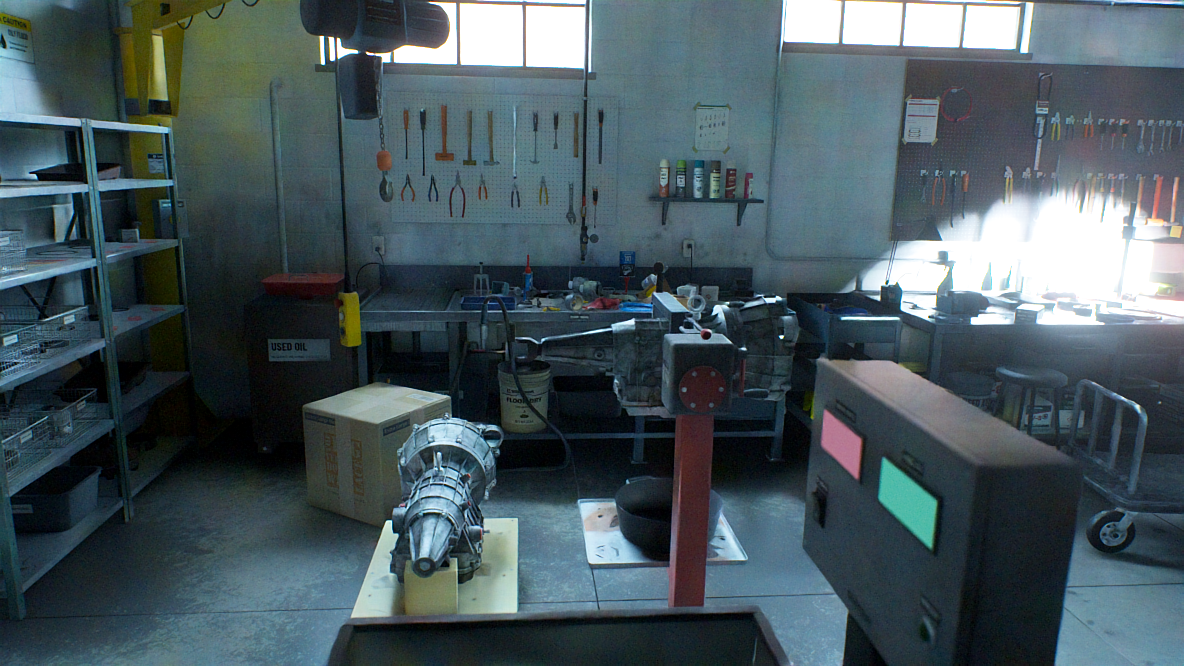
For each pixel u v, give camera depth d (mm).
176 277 4717
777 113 5179
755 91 5138
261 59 4841
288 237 5073
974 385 4756
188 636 2896
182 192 4961
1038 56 5250
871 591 792
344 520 3843
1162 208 5525
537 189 5122
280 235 4928
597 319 4425
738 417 4676
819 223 5355
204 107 4870
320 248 5104
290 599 3151
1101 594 3306
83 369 4149
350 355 4598
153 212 4554
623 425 4744
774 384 2787
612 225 5237
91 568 3356
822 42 5188
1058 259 5558
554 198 5144
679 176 5065
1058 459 629
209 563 3415
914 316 4622
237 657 2781
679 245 5304
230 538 3641
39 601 3103
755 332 2762
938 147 5320
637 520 2871
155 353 4758
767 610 3139
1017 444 661
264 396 4604
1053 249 5539
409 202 5069
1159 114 5383
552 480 4372
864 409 808
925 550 686
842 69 5157
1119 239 5545
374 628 1032
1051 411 4720
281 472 4410
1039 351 4510
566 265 5265
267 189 5001
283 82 4879
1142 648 2937
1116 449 3699
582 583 3312
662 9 4984
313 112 4930
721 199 5063
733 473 4521
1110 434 4700
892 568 747
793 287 5432
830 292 5462
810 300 5302
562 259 5255
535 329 5337
